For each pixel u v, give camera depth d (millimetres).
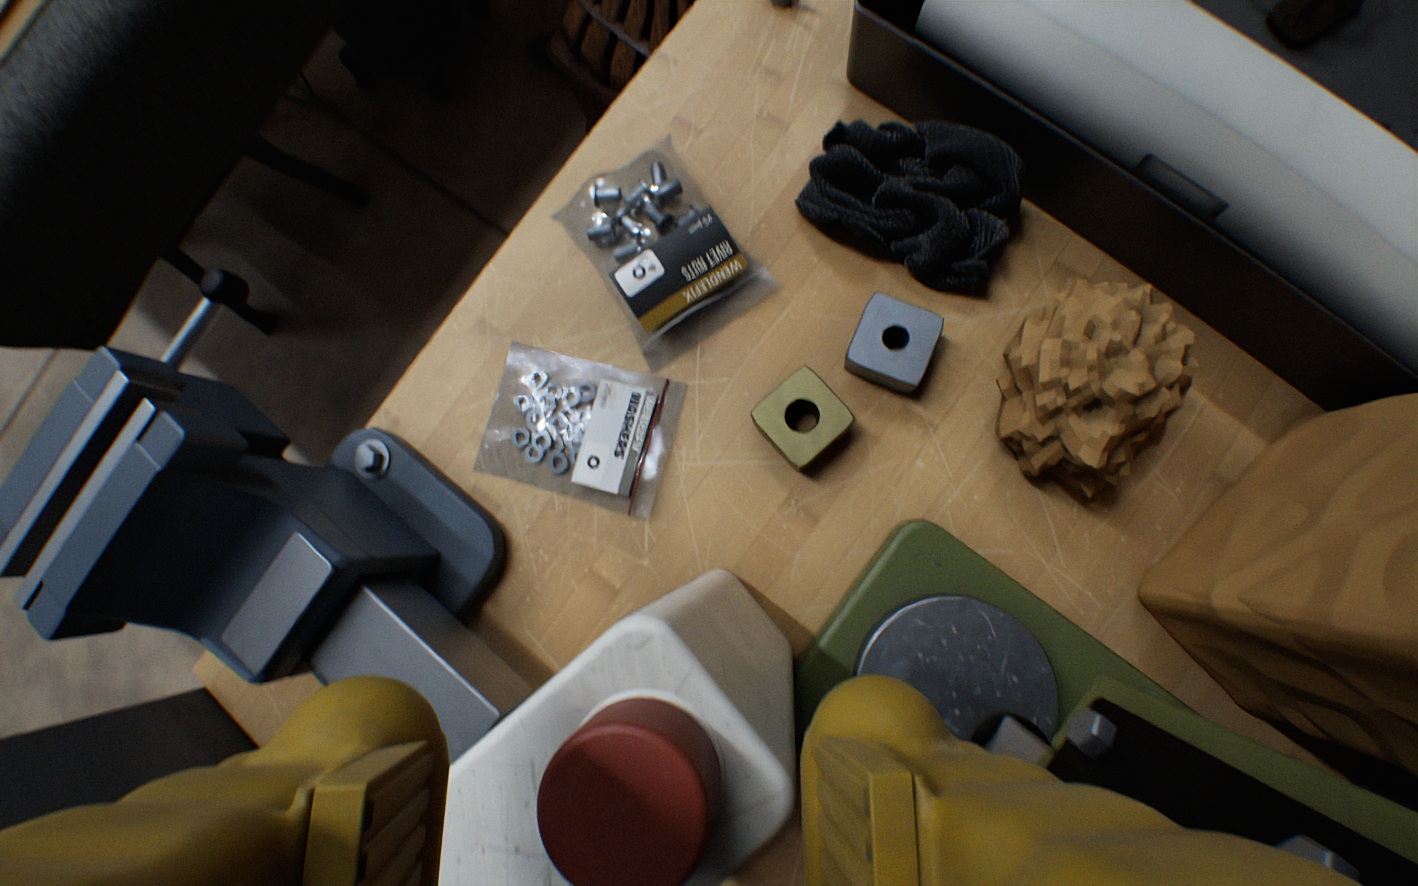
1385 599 157
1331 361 250
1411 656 142
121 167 733
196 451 214
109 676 1398
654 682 133
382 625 251
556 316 332
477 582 303
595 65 1046
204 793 62
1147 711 108
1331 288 246
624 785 110
